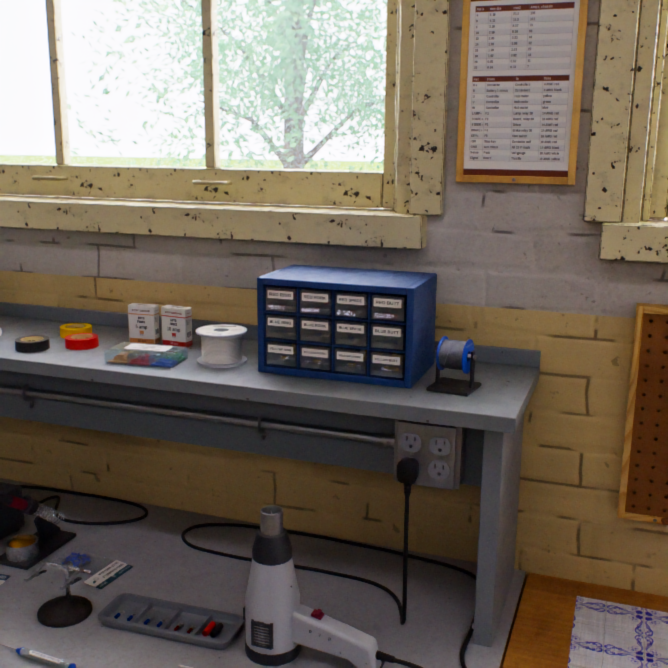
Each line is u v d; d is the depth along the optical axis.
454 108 1.454
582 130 1.390
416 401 1.297
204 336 1.468
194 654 1.328
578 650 1.342
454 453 1.282
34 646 1.346
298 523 1.744
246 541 1.697
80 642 1.357
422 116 1.460
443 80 1.435
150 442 1.830
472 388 1.345
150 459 1.840
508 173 1.438
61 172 1.823
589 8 1.347
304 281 1.384
